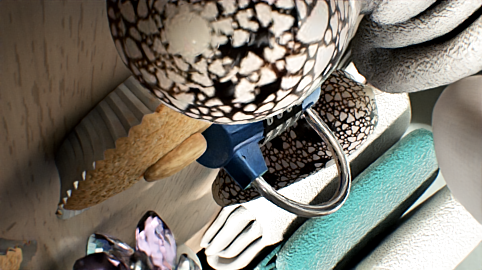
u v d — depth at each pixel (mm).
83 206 325
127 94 304
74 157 310
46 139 298
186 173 563
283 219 851
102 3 236
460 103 163
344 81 576
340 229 841
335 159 455
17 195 328
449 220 848
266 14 179
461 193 166
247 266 1875
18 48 221
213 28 178
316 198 866
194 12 178
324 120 569
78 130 308
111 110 304
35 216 374
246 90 185
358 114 569
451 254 864
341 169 450
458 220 851
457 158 162
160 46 183
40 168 321
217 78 183
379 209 860
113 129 299
